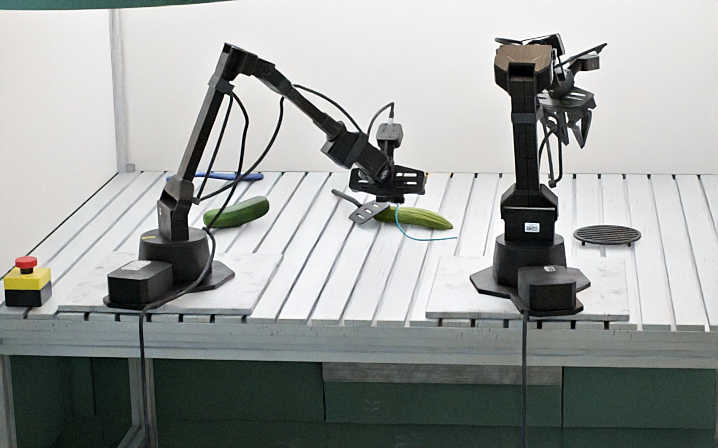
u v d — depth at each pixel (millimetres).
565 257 3097
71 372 4463
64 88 3678
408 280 3207
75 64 3757
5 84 3293
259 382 4413
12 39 3330
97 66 3931
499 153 4012
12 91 3335
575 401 4333
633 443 4413
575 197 3834
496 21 3935
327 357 3024
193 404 4448
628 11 3894
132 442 4148
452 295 3068
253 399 4426
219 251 3426
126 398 4465
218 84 3131
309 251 3412
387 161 3353
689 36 3891
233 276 3203
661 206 3693
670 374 4287
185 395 4444
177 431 4543
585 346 2963
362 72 4002
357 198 3818
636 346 2952
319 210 3723
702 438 4389
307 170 4077
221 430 4528
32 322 3064
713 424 4308
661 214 3628
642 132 3959
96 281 3199
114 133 4085
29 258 3113
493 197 3800
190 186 3147
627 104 3947
